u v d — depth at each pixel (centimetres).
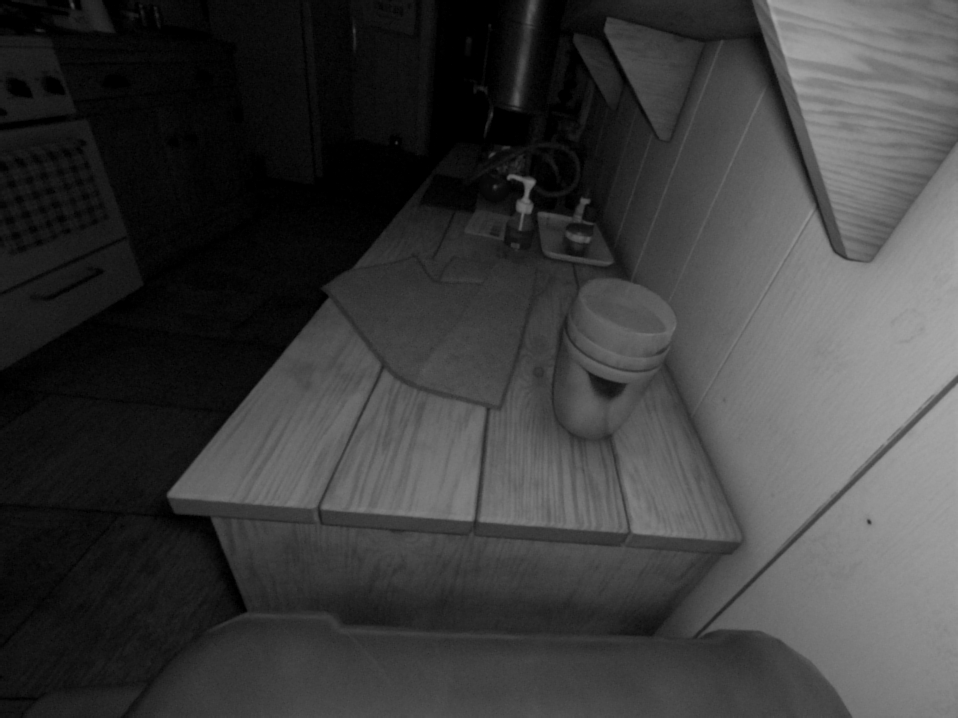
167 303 158.8
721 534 37.9
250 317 162.1
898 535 25.4
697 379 51.3
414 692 17.0
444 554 38.6
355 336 50.4
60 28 124.4
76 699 17.1
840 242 29.5
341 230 242.7
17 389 116.2
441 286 64.1
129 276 145.3
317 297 182.3
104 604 81.9
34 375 121.0
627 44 64.5
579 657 19.7
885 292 28.8
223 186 204.7
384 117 330.5
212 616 83.8
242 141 212.3
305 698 16.1
